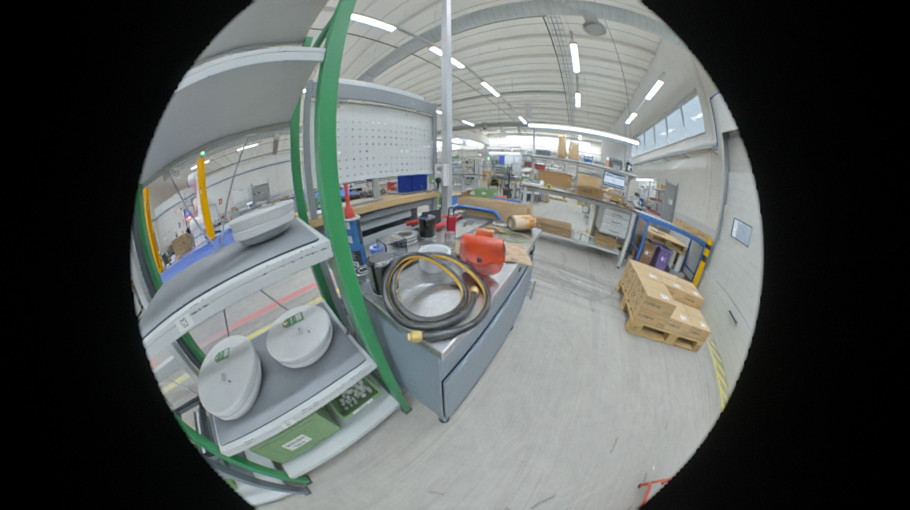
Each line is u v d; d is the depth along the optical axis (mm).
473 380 630
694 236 883
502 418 661
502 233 860
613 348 889
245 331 894
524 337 1160
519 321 1309
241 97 104
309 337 407
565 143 2077
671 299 686
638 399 447
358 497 211
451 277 517
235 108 119
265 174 5037
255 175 4615
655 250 1628
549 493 206
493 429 610
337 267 321
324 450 326
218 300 122
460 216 1102
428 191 1256
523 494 246
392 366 599
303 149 500
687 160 999
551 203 6962
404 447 522
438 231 882
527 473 351
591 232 2749
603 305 1337
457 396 518
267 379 288
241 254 230
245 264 192
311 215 621
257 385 229
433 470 419
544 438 505
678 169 1427
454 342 320
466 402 767
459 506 235
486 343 568
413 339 302
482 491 304
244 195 4416
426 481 362
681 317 589
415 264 637
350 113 610
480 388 842
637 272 1117
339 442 387
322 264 732
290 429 256
